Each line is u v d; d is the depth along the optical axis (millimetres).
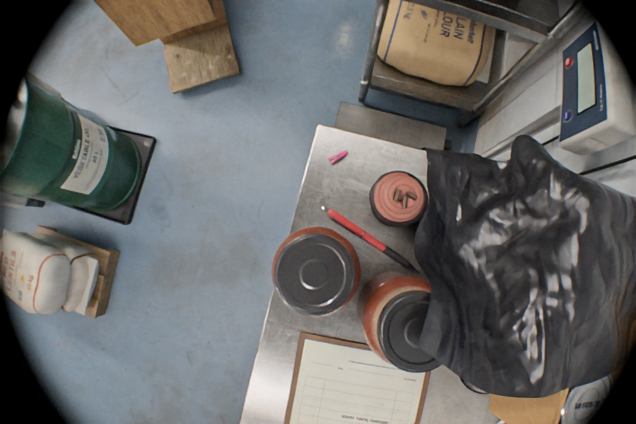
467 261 310
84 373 1151
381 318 238
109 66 1309
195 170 1246
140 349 1164
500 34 1091
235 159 1250
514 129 863
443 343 216
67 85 1303
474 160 364
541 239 266
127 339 1169
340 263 243
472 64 977
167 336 1171
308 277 242
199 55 1250
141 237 1216
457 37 966
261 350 340
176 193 1236
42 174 782
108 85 1297
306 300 240
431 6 678
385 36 1000
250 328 1174
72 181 906
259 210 1226
